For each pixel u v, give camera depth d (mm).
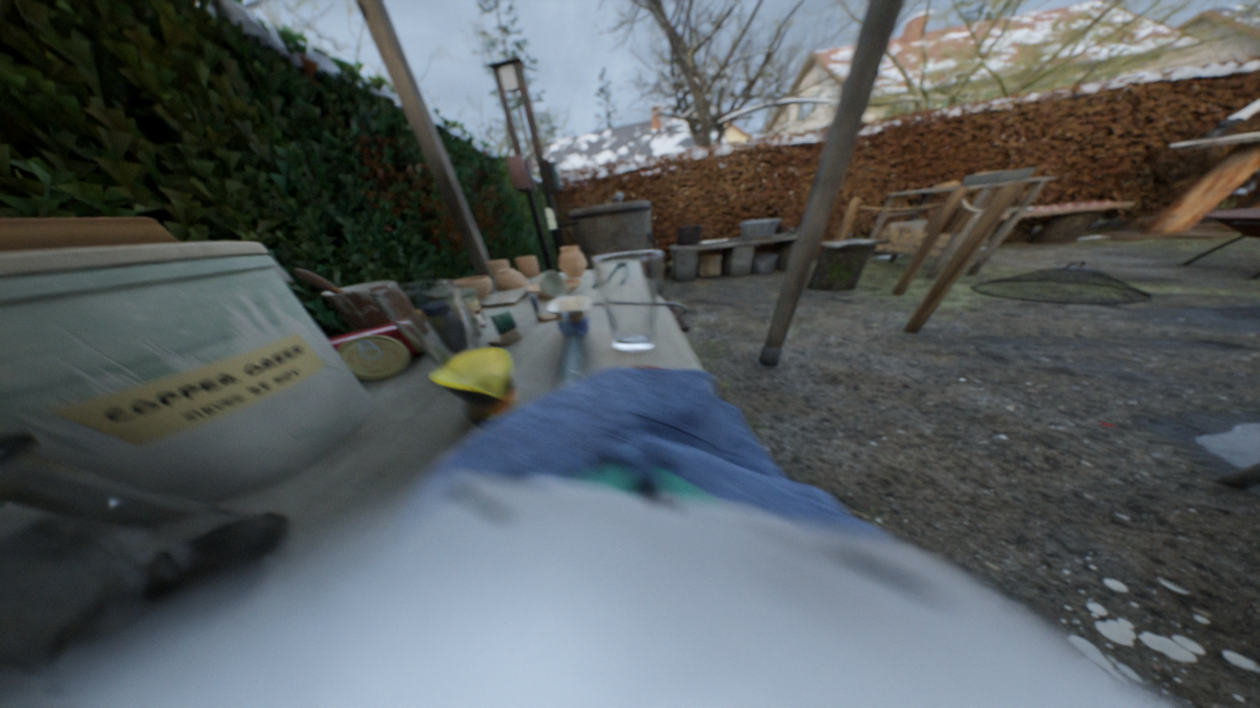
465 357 280
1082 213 2803
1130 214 3063
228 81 595
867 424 1020
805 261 1097
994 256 2830
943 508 730
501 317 466
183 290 184
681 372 205
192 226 537
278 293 250
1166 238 2691
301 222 709
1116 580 568
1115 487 727
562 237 2063
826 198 955
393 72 844
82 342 155
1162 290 1710
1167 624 508
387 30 788
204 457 210
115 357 165
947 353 1371
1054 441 868
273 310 238
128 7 469
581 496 60
